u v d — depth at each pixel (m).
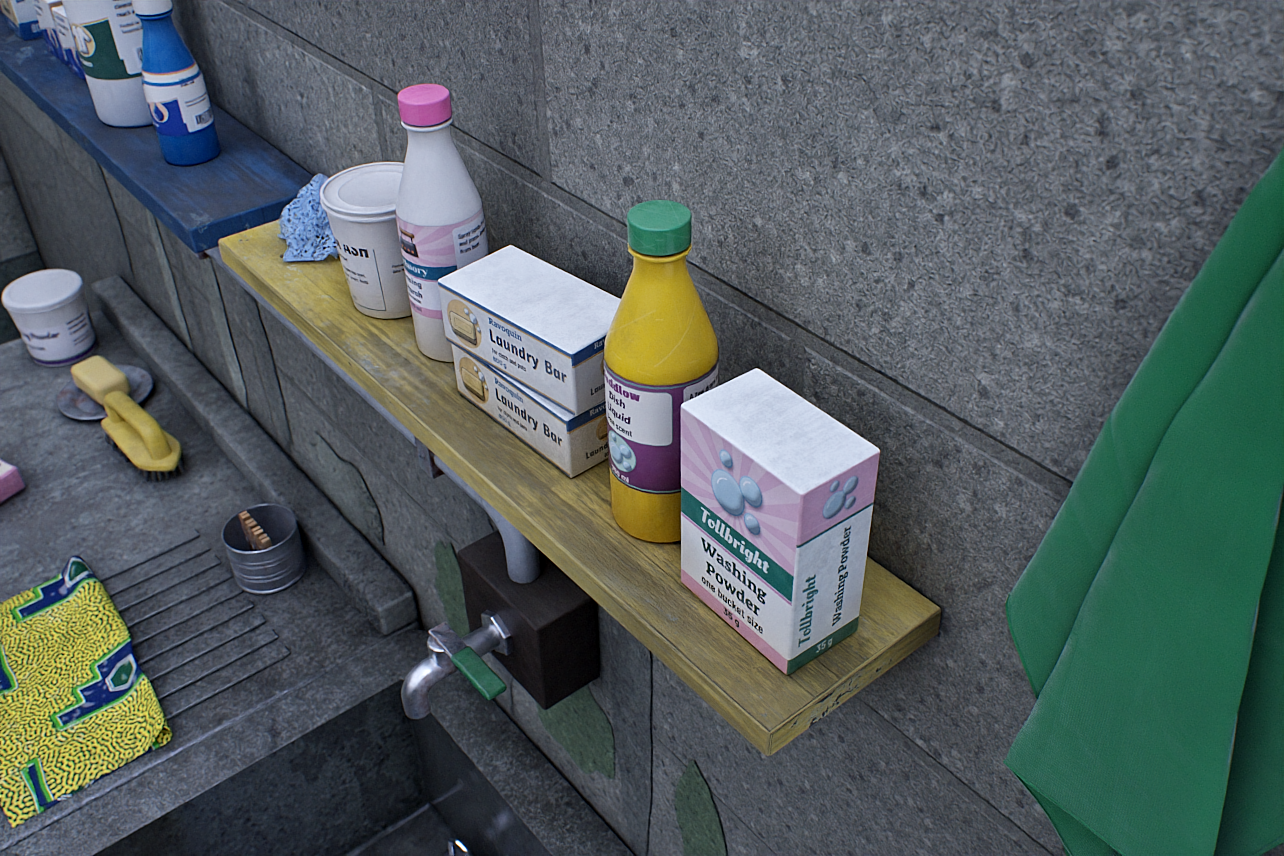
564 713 1.146
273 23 1.026
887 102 0.523
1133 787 0.510
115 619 1.384
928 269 0.544
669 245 0.571
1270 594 0.440
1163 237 0.444
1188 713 0.471
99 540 1.508
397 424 1.055
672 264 0.581
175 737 1.263
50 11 1.272
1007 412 0.541
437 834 1.428
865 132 0.540
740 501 0.563
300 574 1.446
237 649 1.353
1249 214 0.381
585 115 0.711
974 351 0.542
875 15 0.509
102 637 1.363
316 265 0.926
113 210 1.792
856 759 0.764
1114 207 0.456
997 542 0.581
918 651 0.666
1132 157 0.441
